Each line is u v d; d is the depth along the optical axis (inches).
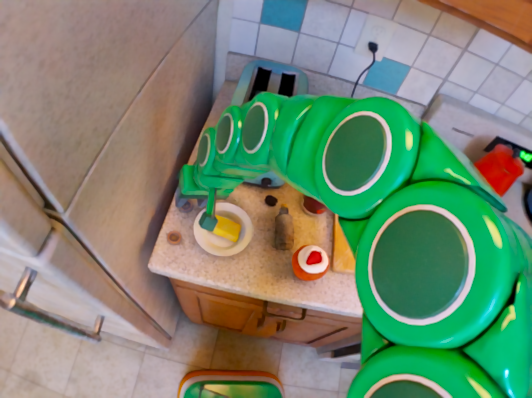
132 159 19.49
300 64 33.71
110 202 17.65
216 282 23.89
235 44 32.83
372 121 7.13
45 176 10.90
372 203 6.80
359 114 7.63
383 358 5.43
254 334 48.69
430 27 26.72
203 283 24.14
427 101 34.14
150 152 22.50
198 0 22.54
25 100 8.70
